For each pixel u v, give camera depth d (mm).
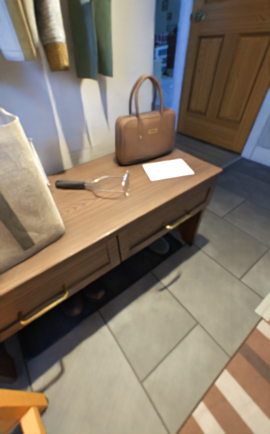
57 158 705
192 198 676
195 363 659
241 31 1378
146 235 619
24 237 394
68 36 534
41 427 487
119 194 597
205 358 668
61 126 651
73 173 704
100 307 779
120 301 825
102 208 551
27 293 416
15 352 706
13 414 452
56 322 767
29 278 398
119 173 690
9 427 481
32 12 395
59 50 437
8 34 372
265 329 721
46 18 409
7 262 399
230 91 1602
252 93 1481
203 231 1099
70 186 618
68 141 695
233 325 740
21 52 387
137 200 571
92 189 623
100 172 701
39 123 606
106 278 900
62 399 610
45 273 417
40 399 561
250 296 818
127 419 573
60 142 679
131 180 653
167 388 617
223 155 1777
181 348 692
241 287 849
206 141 1983
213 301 809
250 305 792
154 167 708
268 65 1340
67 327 752
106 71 600
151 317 773
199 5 1513
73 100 629
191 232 961
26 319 421
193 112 1959
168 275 906
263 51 1339
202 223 1146
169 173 673
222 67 1567
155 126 665
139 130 642
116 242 520
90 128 718
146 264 947
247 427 550
